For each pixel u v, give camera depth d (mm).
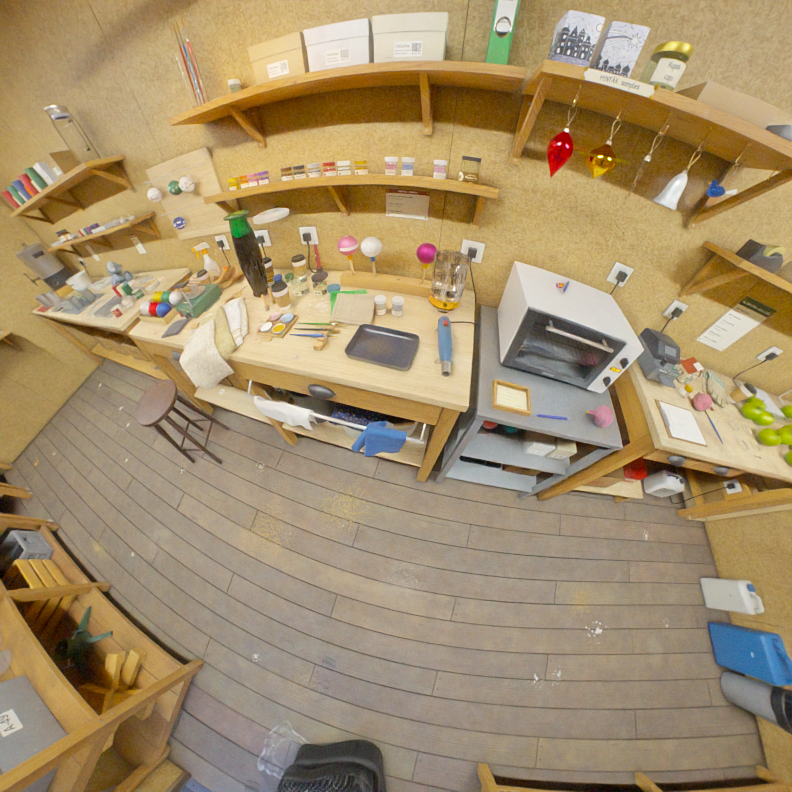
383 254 930
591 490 1072
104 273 1327
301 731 588
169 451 1383
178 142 564
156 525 1081
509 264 814
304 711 642
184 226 856
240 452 1425
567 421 680
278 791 373
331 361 719
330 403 1216
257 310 880
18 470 1104
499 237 740
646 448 597
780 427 532
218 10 268
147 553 974
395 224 808
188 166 639
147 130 515
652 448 586
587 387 725
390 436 803
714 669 559
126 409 1565
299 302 898
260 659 763
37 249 956
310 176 613
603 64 204
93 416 1501
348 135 550
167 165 630
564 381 743
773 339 503
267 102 454
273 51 303
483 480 1208
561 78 237
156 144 563
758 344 548
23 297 1065
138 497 1162
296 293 904
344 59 316
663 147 326
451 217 733
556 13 218
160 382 1023
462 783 472
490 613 934
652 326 743
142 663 586
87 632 586
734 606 617
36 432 1314
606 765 441
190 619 818
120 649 596
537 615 900
